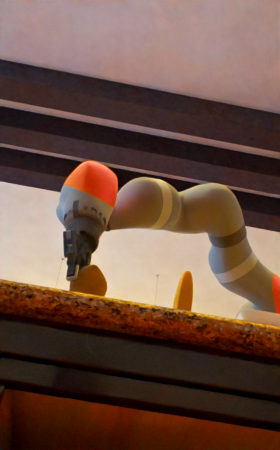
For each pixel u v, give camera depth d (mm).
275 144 4295
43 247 5807
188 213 1538
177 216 1462
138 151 4462
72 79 4210
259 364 1029
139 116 4215
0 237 5750
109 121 4565
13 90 4143
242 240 1559
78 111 4230
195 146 4617
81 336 1006
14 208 5416
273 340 1022
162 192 1402
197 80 4218
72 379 960
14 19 3987
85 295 1017
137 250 5712
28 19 3978
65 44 4095
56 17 3948
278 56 4018
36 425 1147
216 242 1551
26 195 5272
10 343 973
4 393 962
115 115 4227
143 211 1382
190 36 3965
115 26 3959
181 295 1690
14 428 1168
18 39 4099
